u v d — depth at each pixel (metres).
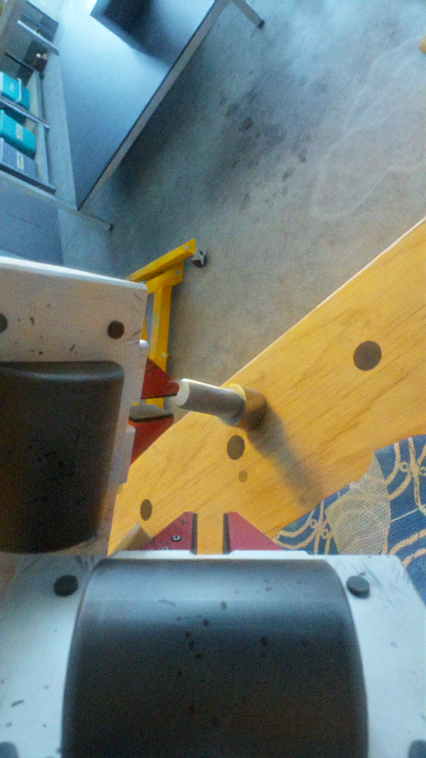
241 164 1.918
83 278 0.147
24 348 0.138
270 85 1.882
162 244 2.255
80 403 0.133
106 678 0.085
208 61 2.283
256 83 1.955
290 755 0.083
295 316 1.534
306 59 1.752
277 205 1.707
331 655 0.088
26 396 0.127
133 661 0.086
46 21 4.497
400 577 0.129
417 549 0.234
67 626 0.112
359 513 0.259
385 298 0.281
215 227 1.963
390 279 0.281
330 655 0.088
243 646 0.088
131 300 0.163
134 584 0.098
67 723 0.083
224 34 2.224
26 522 0.135
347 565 0.133
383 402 0.268
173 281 2.009
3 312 0.130
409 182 1.321
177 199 2.236
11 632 0.110
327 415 0.295
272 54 1.913
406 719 0.093
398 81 1.419
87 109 2.749
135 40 2.419
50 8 4.933
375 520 0.253
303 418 0.308
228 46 2.176
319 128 1.628
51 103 4.176
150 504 0.411
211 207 2.014
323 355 0.306
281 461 0.314
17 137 3.742
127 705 0.083
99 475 0.148
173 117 2.432
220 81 2.166
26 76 4.833
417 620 0.115
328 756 0.083
